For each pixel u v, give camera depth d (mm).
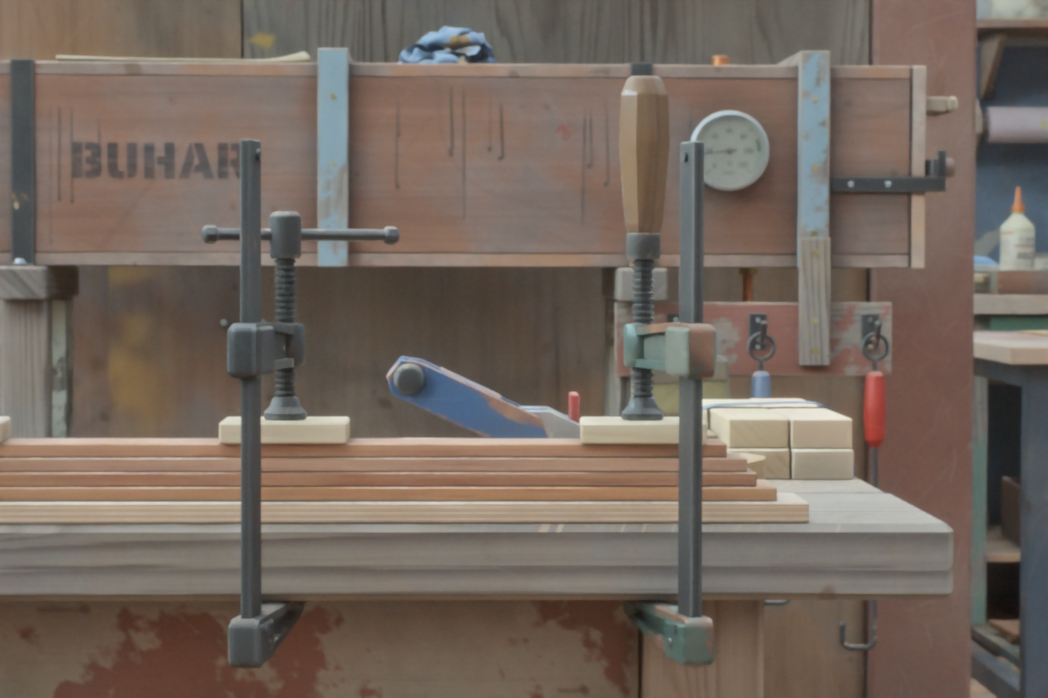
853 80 3533
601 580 1451
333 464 1456
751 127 3504
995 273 6410
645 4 4084
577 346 4100
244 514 1387
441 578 1448
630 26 4084
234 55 4065
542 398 4101
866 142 3536
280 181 3512
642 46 4086
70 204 3504
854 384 4117
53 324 3718
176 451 1455
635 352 1471
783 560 1454
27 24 4053
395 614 1548
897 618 4102
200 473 1452
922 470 4095
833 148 3535
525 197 3524
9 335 3508
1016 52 7166
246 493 1386
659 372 3457
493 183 3522
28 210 3499
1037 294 6398
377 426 4094
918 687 4108
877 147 3537
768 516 1458
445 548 1447
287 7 4065
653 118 1462
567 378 4101
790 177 3535
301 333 1469
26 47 4054
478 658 1551
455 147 3518
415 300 4088
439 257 3523
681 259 1407
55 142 3500
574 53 4083
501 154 3521
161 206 3508
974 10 4074
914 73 3537
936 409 4092
